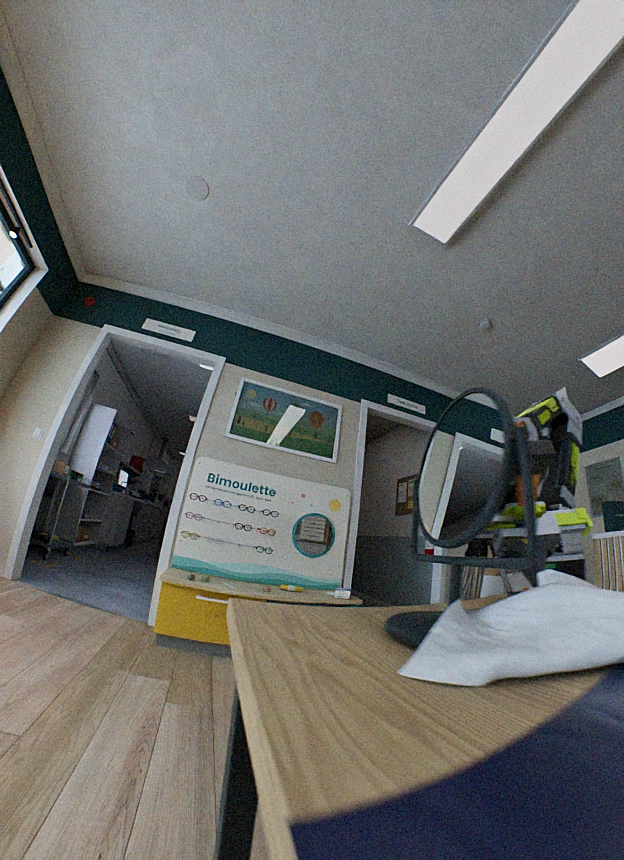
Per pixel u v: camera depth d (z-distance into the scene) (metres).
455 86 0.802
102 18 0.532
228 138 1.158
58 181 1.240
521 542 0.268
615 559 1.227
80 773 0.321
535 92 0.704
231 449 2.136
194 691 0.872
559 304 1.830
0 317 1.353
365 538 4.276
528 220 1.332
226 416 2.217
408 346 2.693
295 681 0.133
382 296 2.181
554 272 1.597
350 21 0.627
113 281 2.179
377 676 0.149
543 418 0.417
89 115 0.910
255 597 1.441
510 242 1.508
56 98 0.782
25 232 1.267
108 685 0.702
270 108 1.010
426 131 1.037
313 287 2.191
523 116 0.816
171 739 0.549
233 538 1.863
